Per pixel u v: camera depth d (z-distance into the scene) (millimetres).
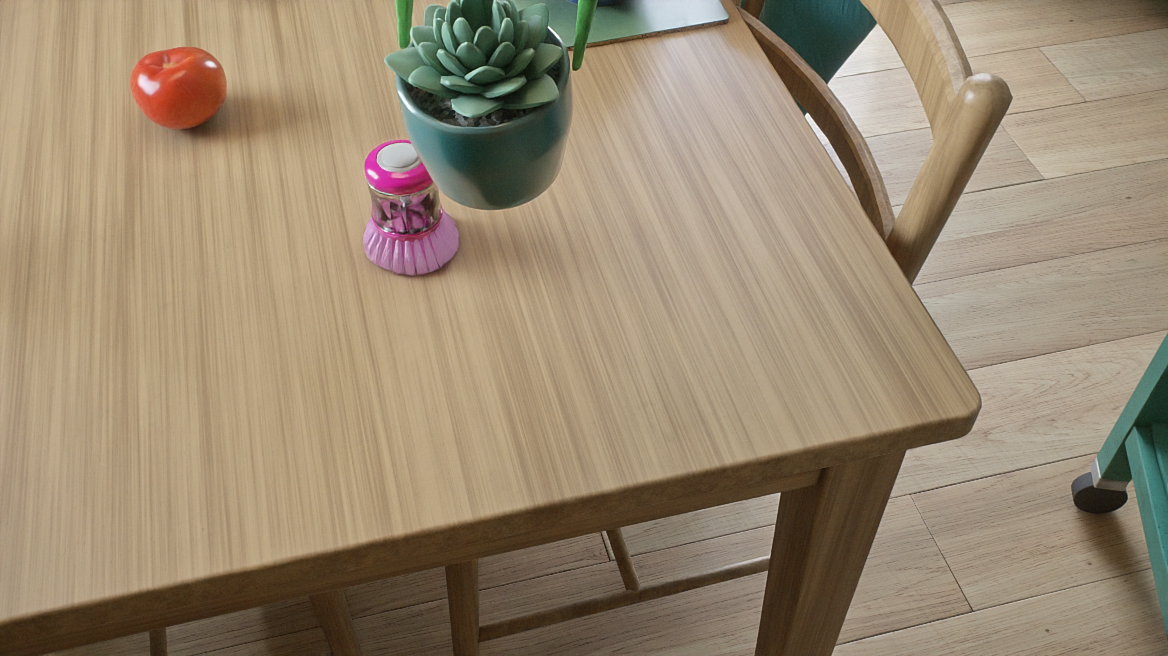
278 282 873
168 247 896
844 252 905
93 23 1098
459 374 815
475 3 525
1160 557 1362
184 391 801
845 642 1503
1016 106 2277
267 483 751
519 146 537
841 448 785
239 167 961
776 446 778
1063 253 1999
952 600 1546
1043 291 1936
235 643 1488
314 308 856
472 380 812
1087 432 1739
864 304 868
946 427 801
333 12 1117
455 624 1249
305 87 1036
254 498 743
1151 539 1393
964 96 838
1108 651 1500
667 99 1033
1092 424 1749
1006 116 2255
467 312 856
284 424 783
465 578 1181
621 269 888
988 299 1922
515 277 881
